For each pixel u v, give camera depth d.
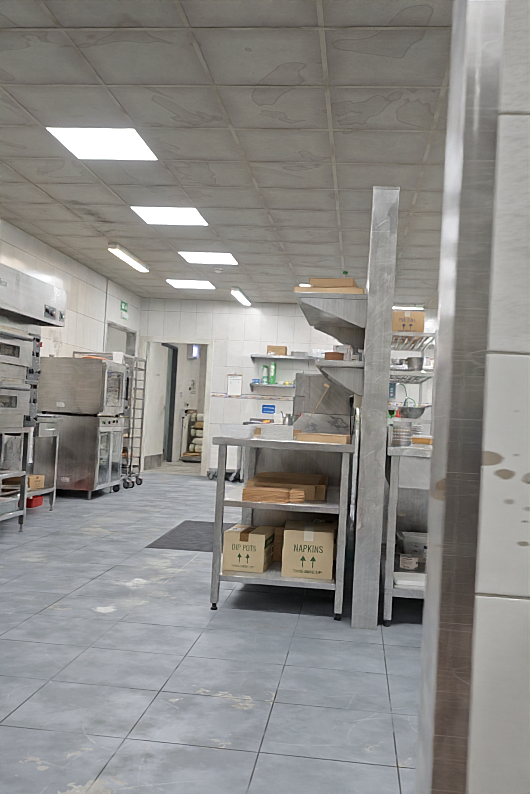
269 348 11.553
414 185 5.591
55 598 3.965
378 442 3.720
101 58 3.817
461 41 0.849
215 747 2.309
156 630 3.491
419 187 5.632
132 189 6.087
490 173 0.797
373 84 3.945
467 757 0.783
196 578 4.618
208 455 11.874
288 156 5.113
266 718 2.550
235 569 4.027
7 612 3.655
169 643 3.308
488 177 0.797
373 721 2.574
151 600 4.030
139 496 8.716
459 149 0.815
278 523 5.186
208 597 4.162
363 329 5.054
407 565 4.269
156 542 5.757
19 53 3.812
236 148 5.012
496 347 0.793
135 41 3.620
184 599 4.090
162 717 2.511
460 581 0.789
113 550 5.371
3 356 5.292
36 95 4.322
